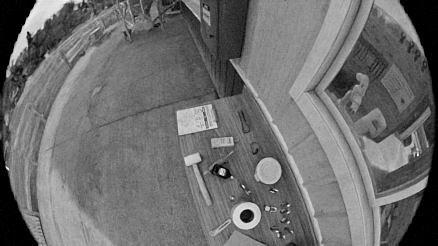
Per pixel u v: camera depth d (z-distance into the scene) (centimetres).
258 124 96.6
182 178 154.1
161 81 242.8
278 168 69.6
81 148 162.3
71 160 146.4
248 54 90.7
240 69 111.9
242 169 79.8
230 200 63.2
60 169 130.2
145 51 314.8
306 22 35.2
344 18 18.4
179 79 244.6
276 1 43.1
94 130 183.5
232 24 73.2
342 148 35.3
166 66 268.7
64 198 102.5
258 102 94.9
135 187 142.9
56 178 116.6
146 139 179.7
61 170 129.9
